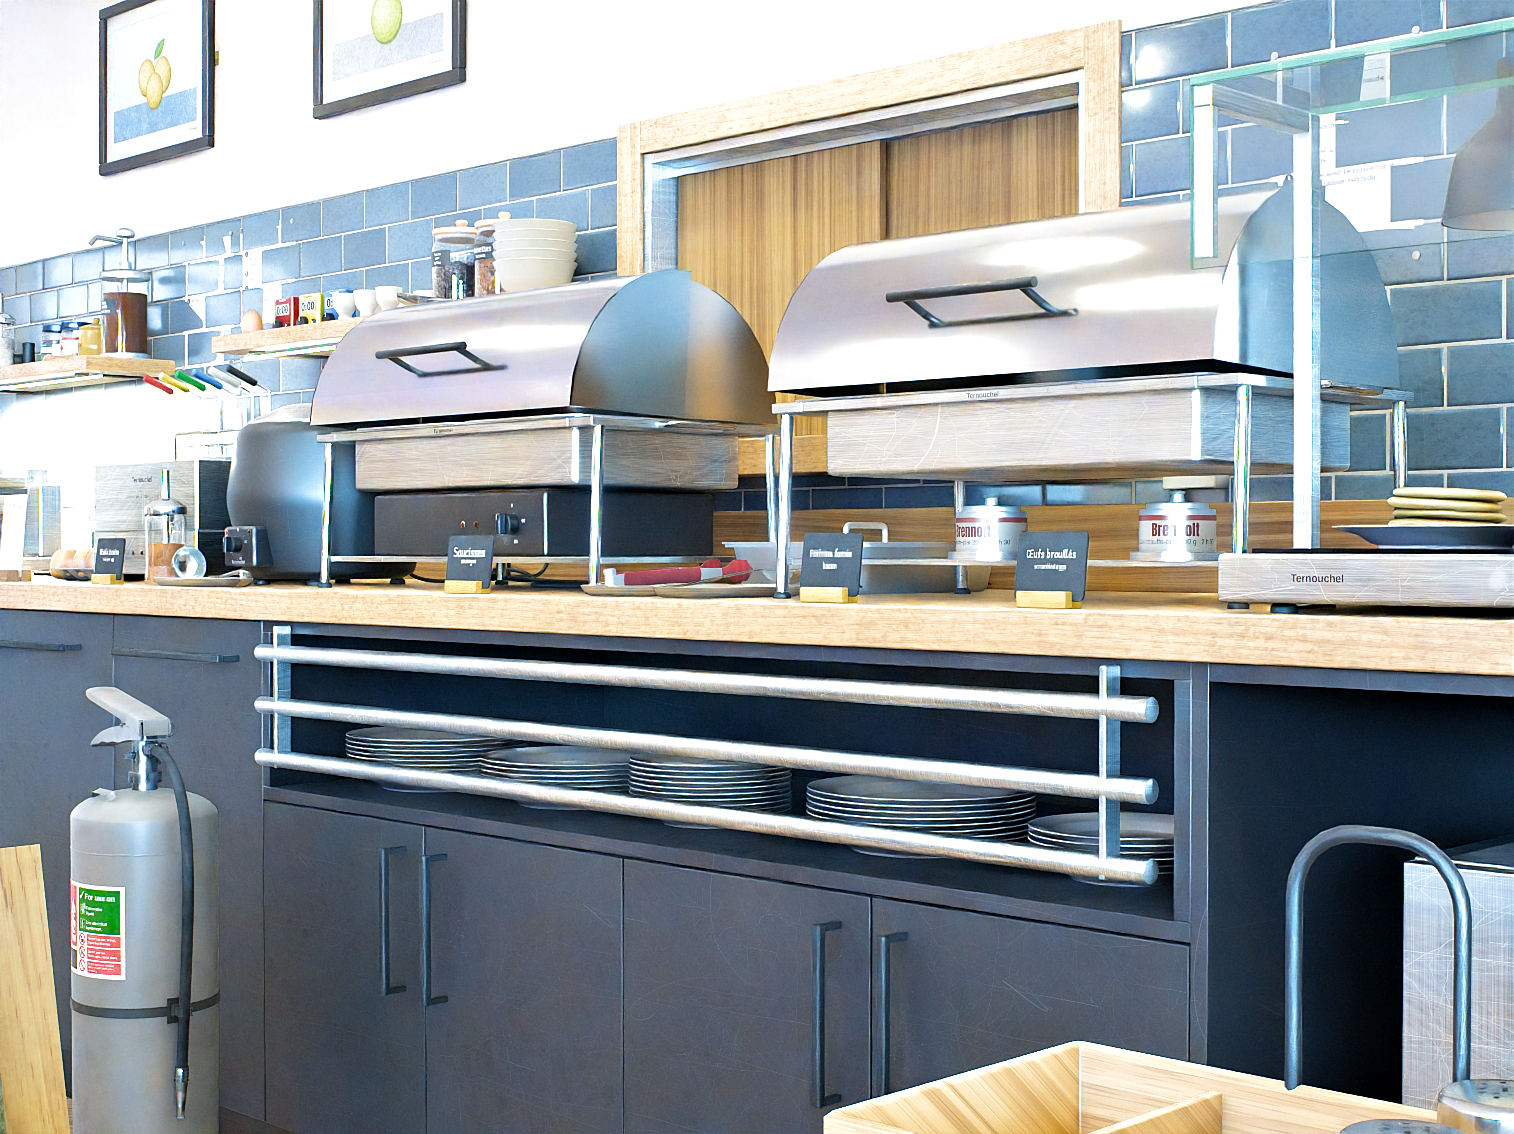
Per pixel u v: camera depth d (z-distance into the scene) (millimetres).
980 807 2332
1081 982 2033
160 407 4684
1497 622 1709
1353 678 1825
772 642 2296
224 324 4489
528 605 2592
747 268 3459
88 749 3442
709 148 3434
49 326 4868
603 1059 2534
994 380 2701
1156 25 2812
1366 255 2252
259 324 4137
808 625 2256
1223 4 2746
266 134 4377
